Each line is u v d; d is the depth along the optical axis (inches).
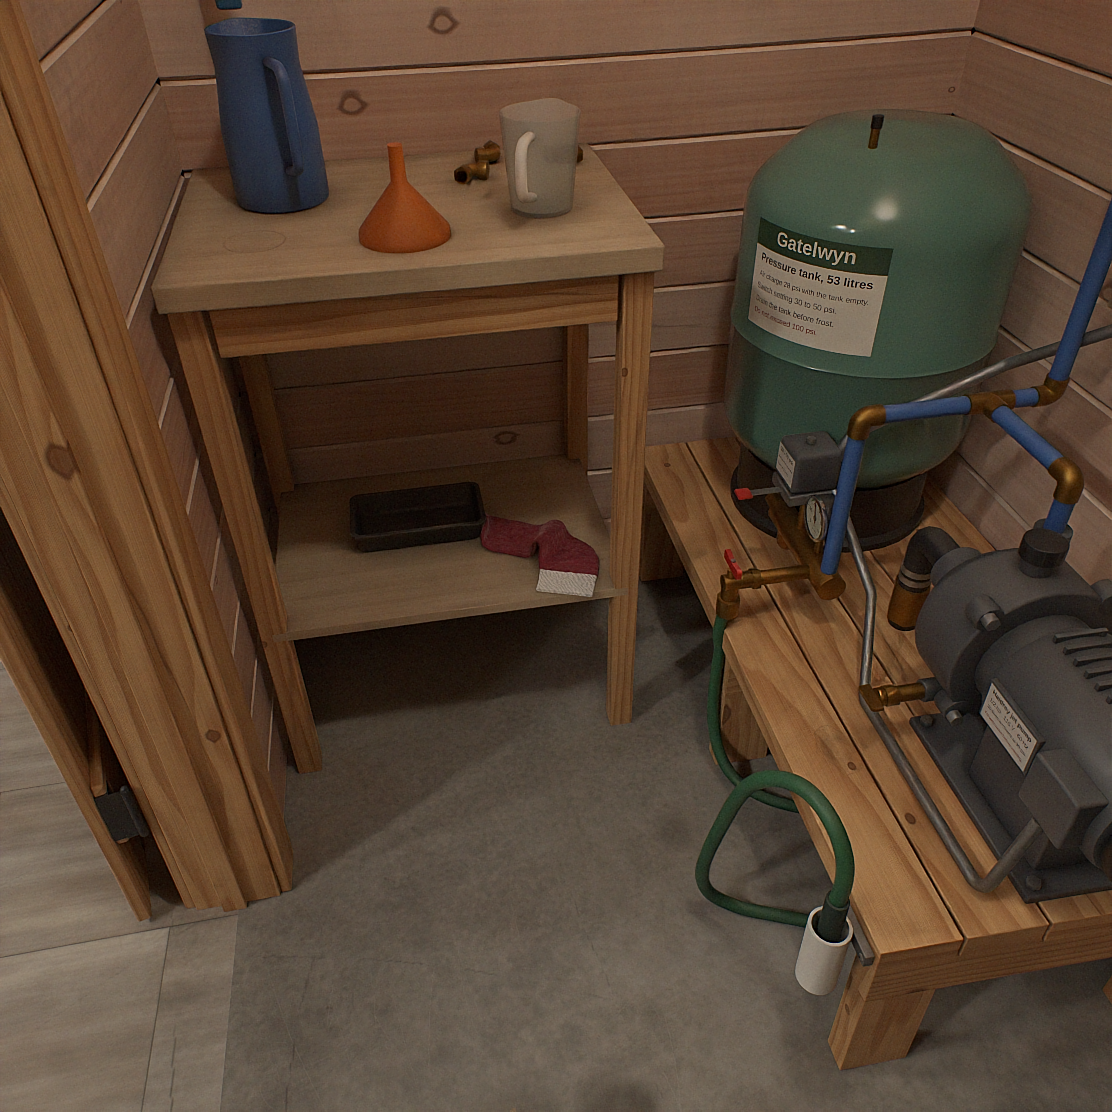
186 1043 49.63
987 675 43.40
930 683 46.69
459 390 66.49
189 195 50.95
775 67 57.23
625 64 55.61
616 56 55.51
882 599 57.76
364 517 63.97
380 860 57.76
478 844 58.49
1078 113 50.32
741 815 59.80
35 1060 49.22
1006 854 40.23
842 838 38.47
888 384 52.55
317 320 44.34
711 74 56.80
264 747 56.56
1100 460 51.66
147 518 38.98
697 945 53.14
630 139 58.23
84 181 36.31
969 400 47.74
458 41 53.35
